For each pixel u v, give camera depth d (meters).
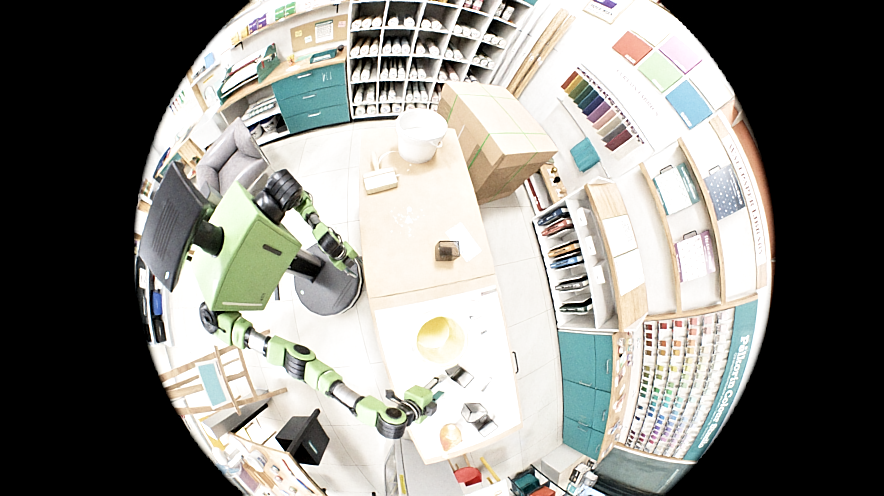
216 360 0.313
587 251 1.396
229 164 0.700
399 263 0.738
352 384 1.136
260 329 0.958
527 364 1.610
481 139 1.135
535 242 1.985
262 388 0.767
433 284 0.758
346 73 1.060
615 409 0.891
